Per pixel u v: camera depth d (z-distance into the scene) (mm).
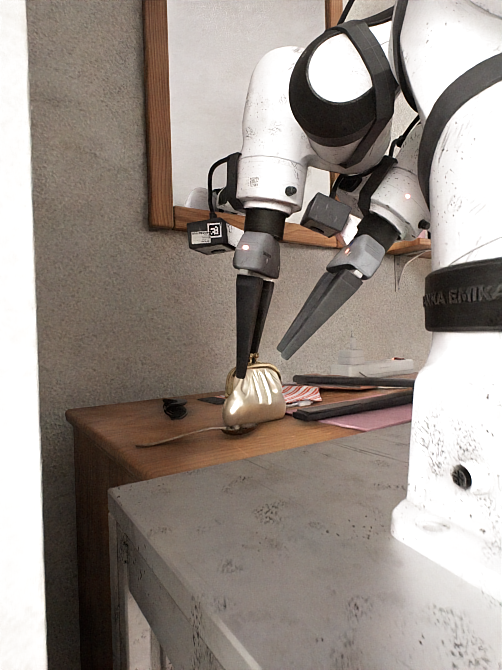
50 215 710
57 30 719
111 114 768
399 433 429
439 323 233
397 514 223
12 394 154
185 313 843
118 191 773
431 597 169
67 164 726
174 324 830
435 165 242
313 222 517
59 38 721
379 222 516
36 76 701
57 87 718
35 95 700
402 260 1221
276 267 562
